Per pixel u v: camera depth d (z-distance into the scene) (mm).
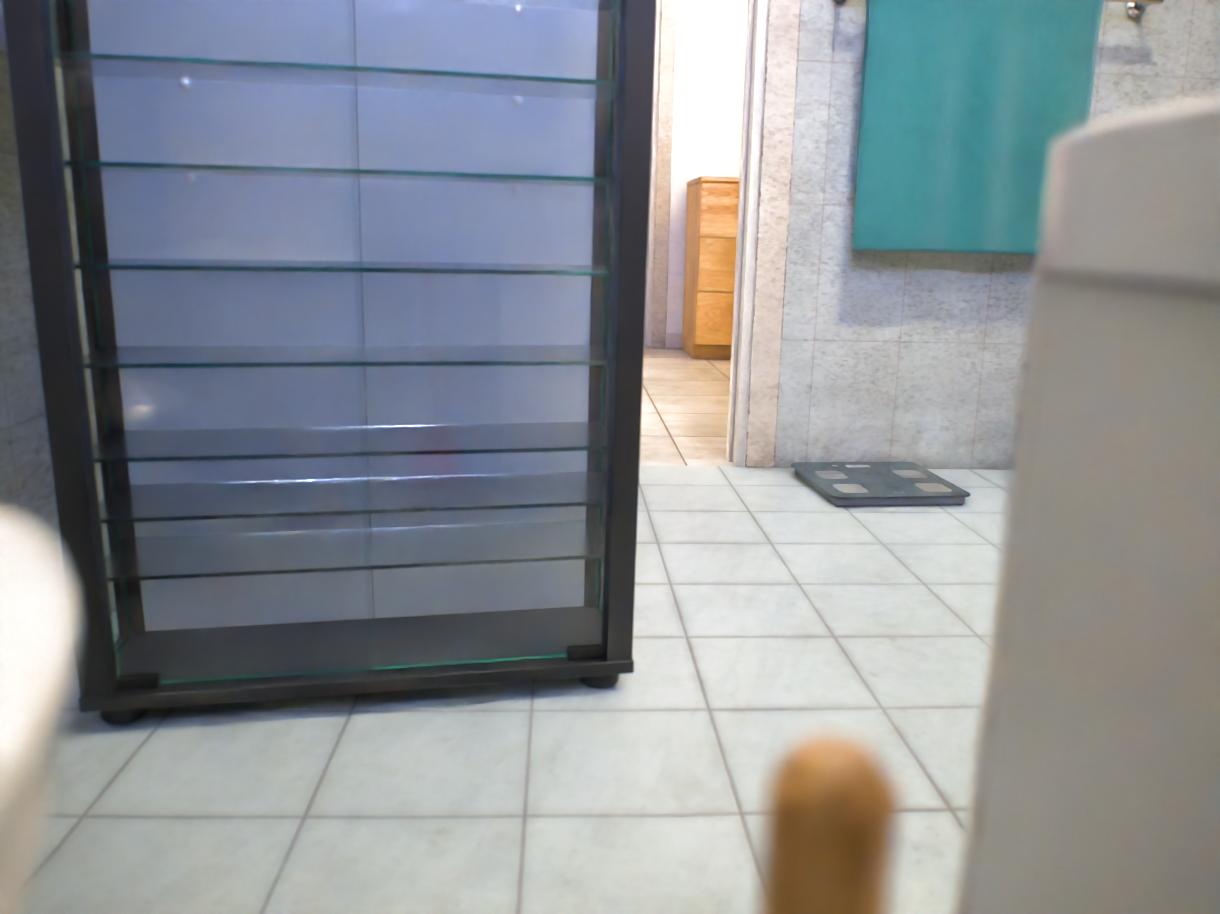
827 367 2173
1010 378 2200
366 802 878
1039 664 273
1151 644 220
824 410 2196
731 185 3994
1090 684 246
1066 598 258
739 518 1809
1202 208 197
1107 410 239
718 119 4374
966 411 2213
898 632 1291
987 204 2012
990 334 2174
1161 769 215
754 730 1025
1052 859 263
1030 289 2155
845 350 2166
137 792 883
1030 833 276
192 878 766
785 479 2114
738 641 1253
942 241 2036
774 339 2152
